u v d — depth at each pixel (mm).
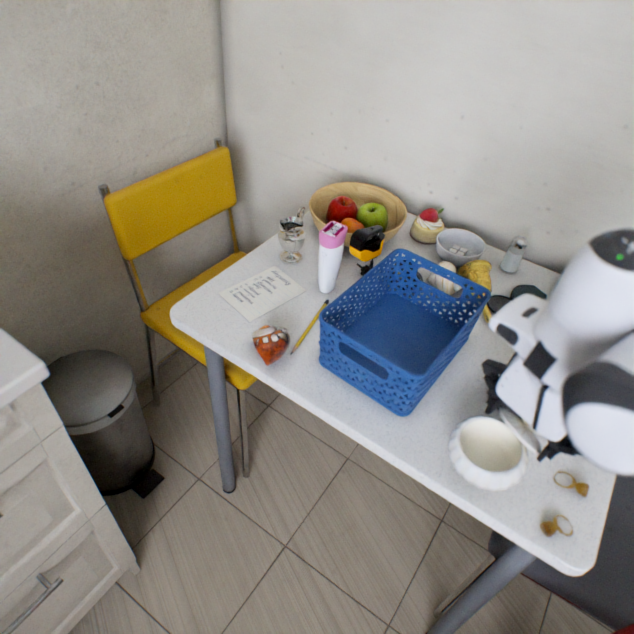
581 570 633
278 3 1145
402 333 909
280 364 835
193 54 1241
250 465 1499
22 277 1121
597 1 817
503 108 994
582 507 696
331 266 922
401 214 1119
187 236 1539
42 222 1101
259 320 909
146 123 1217
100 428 1173
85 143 1101
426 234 1121
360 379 790
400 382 723
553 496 705
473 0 916
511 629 1240
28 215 1064
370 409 784
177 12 1145
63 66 981
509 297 1024
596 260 414
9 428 666
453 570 1332
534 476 725
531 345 522
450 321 939
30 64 929
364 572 1308
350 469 1519
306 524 1385
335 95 1196
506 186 1081
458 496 692
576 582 874
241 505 1408
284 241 996
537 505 693
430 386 823
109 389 1191
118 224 1085
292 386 804
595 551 652
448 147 1106
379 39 1059
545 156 1000
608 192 970
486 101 1005
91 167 1143
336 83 1177
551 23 867
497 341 925
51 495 806
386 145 1192
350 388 811
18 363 607
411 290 960
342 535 1373
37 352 1254
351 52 1111
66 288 1240
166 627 1175
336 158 1299
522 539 658
